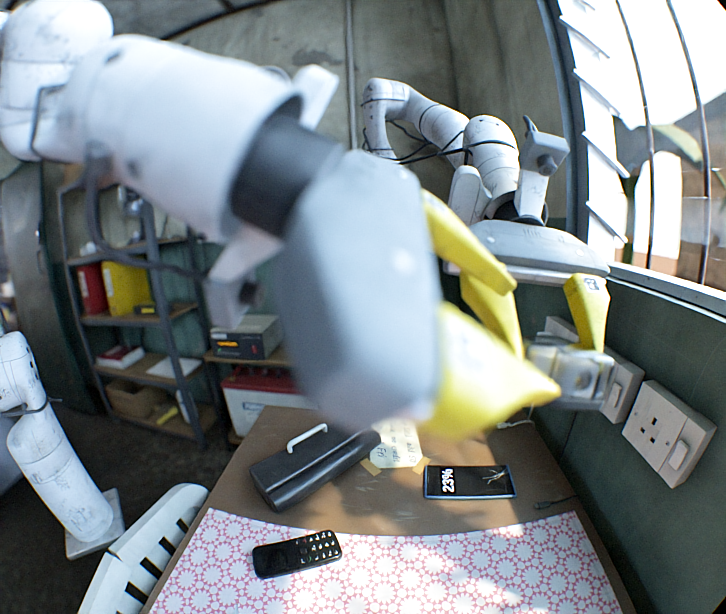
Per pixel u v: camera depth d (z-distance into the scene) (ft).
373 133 1.752
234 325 0.517
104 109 0.209
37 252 3.665
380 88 1.560
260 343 3.827
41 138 0.223
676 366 0.655
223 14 3.174
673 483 0.479
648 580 0.406
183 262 4.680
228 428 5.216
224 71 0.235
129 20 2.453
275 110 0.385
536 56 1.331
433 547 0.953
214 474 3.972
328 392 0.201
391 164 0.502
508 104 1.988
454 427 0.239
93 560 1.819
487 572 0.776
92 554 1.898
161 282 3.738
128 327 5.295
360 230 0.254
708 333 0.502
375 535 1.052
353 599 0.742
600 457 1.049
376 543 1.006
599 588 0.504
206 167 0.249
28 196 3.456
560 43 1.102
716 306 0.503
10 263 3.979
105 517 0.836
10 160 3.470
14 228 3.702
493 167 0.876
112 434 4.472
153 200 0.301
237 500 1.230
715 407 0.424
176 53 0.230
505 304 0.608
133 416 4.753
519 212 0.734
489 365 0.260
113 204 4.507
